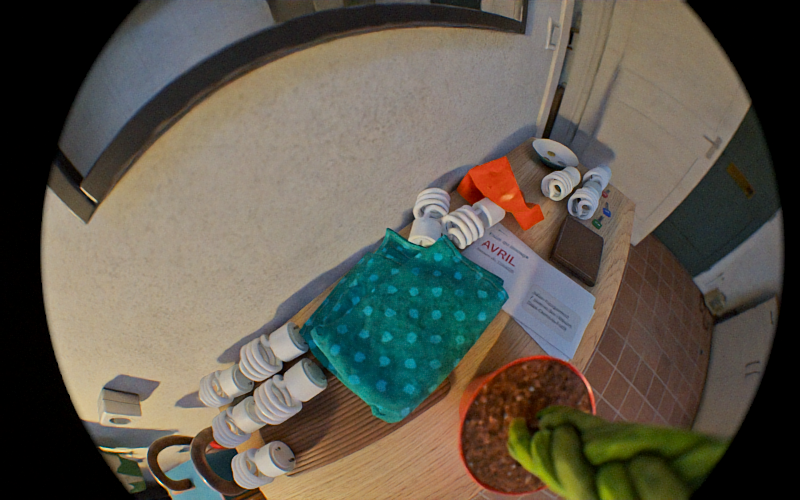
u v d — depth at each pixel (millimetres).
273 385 193
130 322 81
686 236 794
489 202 291
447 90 222
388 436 186
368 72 148
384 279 267
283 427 185
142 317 95
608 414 594
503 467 90
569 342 215
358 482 150
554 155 418
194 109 71
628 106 598
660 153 590
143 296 92
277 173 158
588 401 103
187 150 84
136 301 86
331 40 105
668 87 316
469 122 297
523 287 265
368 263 276
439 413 198
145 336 100
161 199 84
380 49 135
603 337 832
